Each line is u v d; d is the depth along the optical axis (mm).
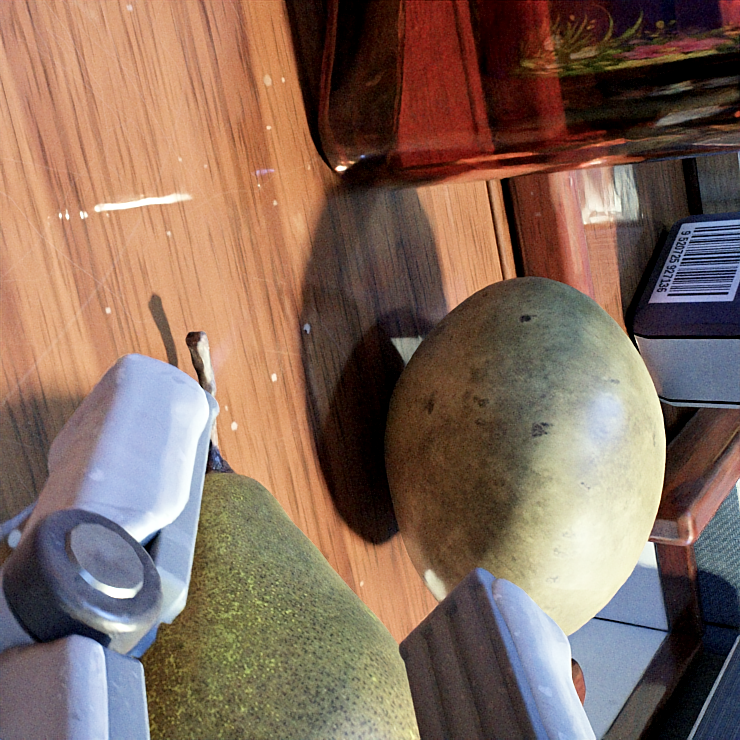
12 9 207
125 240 227
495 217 356
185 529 92
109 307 223
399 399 279
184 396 110
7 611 77
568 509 242
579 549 245
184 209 241
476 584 122
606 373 254
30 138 209
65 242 215
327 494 278
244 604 187
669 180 479
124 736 68
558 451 244
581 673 320
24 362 206
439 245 326
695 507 401
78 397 216
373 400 295
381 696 176
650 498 257
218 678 174
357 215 293
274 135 267
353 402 288
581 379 251
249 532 204
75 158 217
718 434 454
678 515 398
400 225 309
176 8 242
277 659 177
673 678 1444
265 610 186
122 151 227
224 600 189
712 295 417
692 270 435
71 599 75
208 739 167
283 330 267
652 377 441
